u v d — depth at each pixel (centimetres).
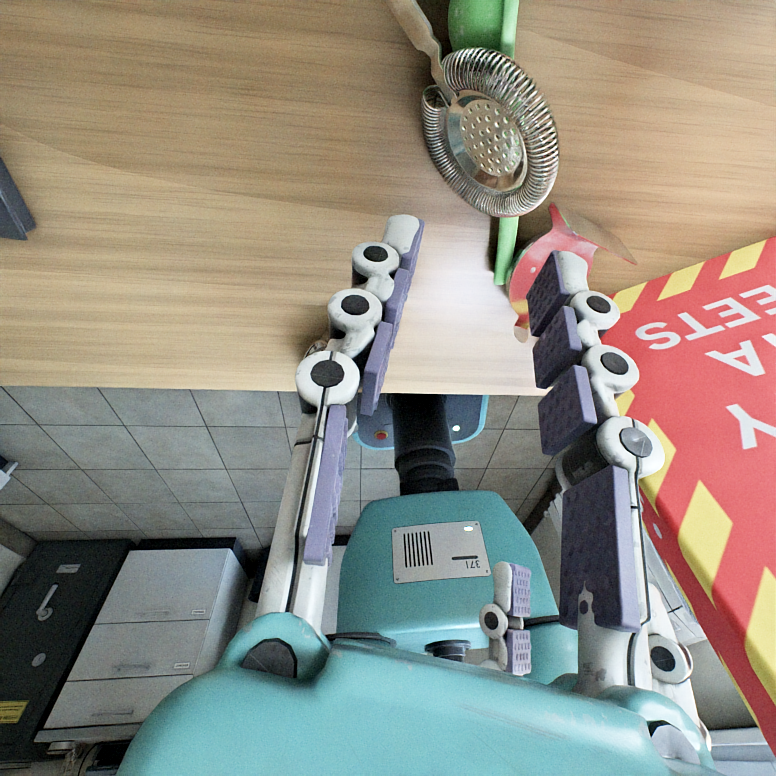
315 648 5.3
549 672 53.3
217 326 31.2
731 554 16.6
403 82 20.5
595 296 11.1
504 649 17.0
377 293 10.1
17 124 20.9
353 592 64.6
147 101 20.5
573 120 22.2
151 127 21.3
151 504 193.1
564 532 8.8
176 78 19.9
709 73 21.0
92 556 210.8
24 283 27.6
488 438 168.1
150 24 18.4
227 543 223.3
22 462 161.3
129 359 33.2
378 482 190.1
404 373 36.4
